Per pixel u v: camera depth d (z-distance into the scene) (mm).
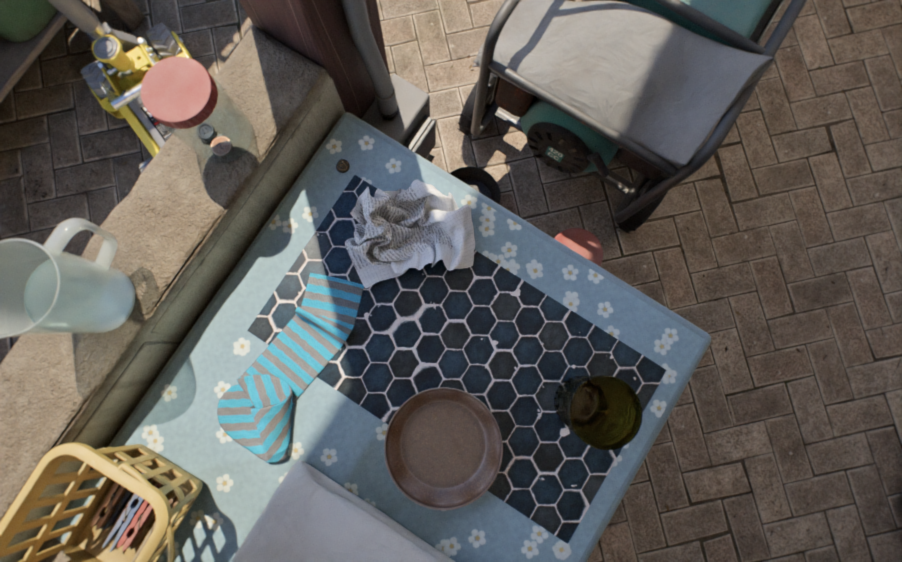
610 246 1510
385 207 587
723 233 1518
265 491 583
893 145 1553
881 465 1426
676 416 1443
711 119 935
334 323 593
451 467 582
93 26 1267
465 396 579
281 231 625
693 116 973
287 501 556
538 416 594
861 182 1537
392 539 543
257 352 605
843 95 1575
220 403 594
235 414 592
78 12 1214
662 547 1400
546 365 602
